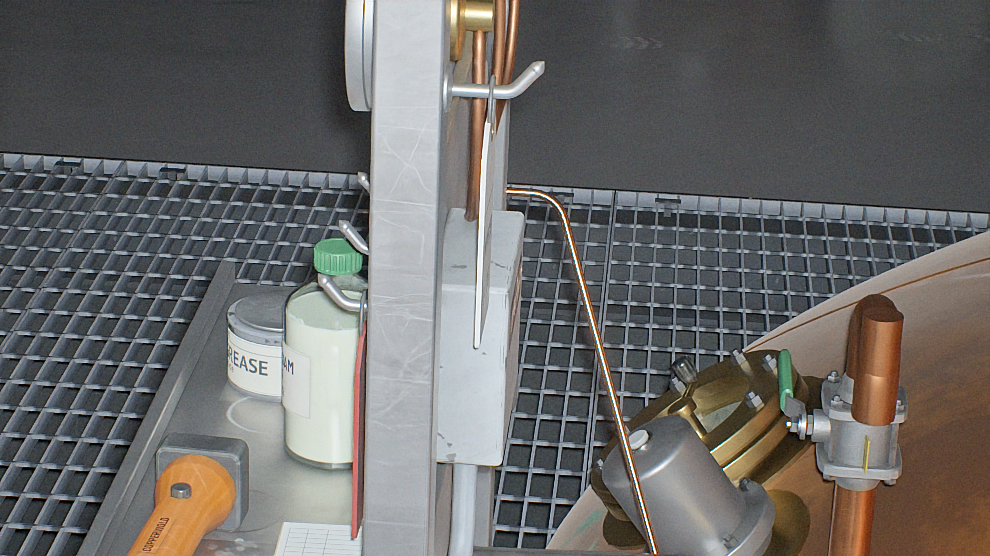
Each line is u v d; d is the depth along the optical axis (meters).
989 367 2.632
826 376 2.824
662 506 2.487
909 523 2.443
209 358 2.017
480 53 1.535
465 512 1.619
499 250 1.596
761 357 2.808
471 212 1.609
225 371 1.995
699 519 2.495
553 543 2.983
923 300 2.917
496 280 1.549
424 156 1.434
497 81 1.713
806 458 2.651
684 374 2.809
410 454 1.504
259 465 1.843
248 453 1.746
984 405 2.563
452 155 1.671
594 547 2.805
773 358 2.753
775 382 2.713
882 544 2.437
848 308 3.069
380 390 1.490
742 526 2.512
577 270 2.176
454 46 1.512
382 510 1.519
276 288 2.159
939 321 2.811
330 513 1.777
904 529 2.439
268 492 1.803
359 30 1.476
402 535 1.524
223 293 2.110
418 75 1.417
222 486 1.713
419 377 1.485
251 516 1.768
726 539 2.492
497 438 1.573
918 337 2.793
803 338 3.029
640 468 2.481
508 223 1.641
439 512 1.664
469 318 1.545
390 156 1.436
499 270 1.564
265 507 1.782
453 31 1.506
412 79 1.418
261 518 1.766
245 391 1.954
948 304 2.855
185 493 1.683
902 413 2.256
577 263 2.176
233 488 1.727
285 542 1.717
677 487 2.481
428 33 1.408
